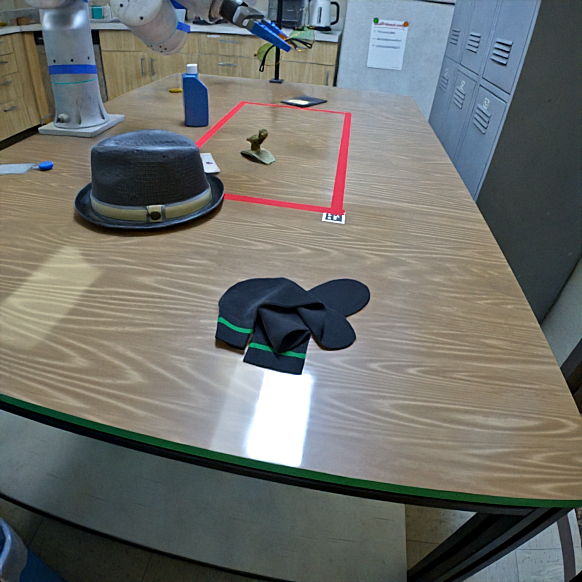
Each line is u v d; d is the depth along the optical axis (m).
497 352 0.443
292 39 0.660
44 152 0.876
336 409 0.370
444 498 0.316
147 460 0.780
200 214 0.634
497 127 0.924
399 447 0.340
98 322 0.443
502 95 0.909
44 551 0.769
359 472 0.319
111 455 0.780
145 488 0.731
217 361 0.409
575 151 0.887
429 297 0.522
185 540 0.657
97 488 0.718
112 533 0.651
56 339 0.415
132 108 1.227
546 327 1.184
